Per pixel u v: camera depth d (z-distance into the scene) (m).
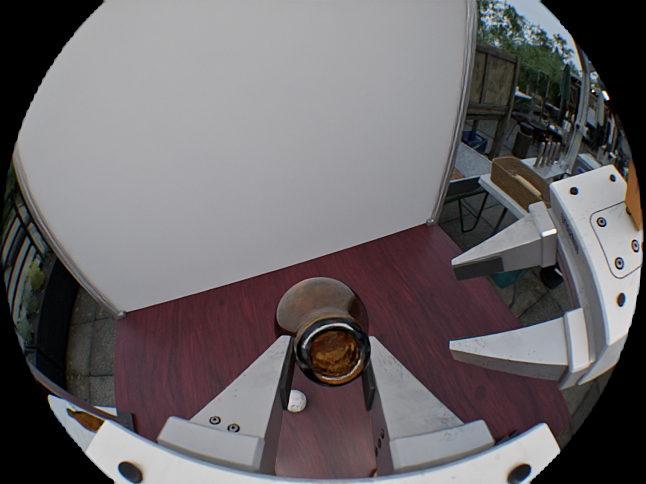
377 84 0.430
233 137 0.412
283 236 0.616
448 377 0.447
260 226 0.570
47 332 0.915
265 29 0.300
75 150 0.279
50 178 0.271
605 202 0.065
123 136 0.320
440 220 2.000
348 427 0.396
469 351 0.094
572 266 0.080
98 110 0.264
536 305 1.323
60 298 1.243
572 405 0.684
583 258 0.068
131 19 0.187
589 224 0.070
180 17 0.231
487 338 0.092
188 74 0.306
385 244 0.737
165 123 0.343
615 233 0.053
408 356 0.495
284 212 0.568
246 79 0.350
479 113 2.042
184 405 0.417
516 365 0.077
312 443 0.375
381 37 0.361
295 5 0.283
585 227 0.071
